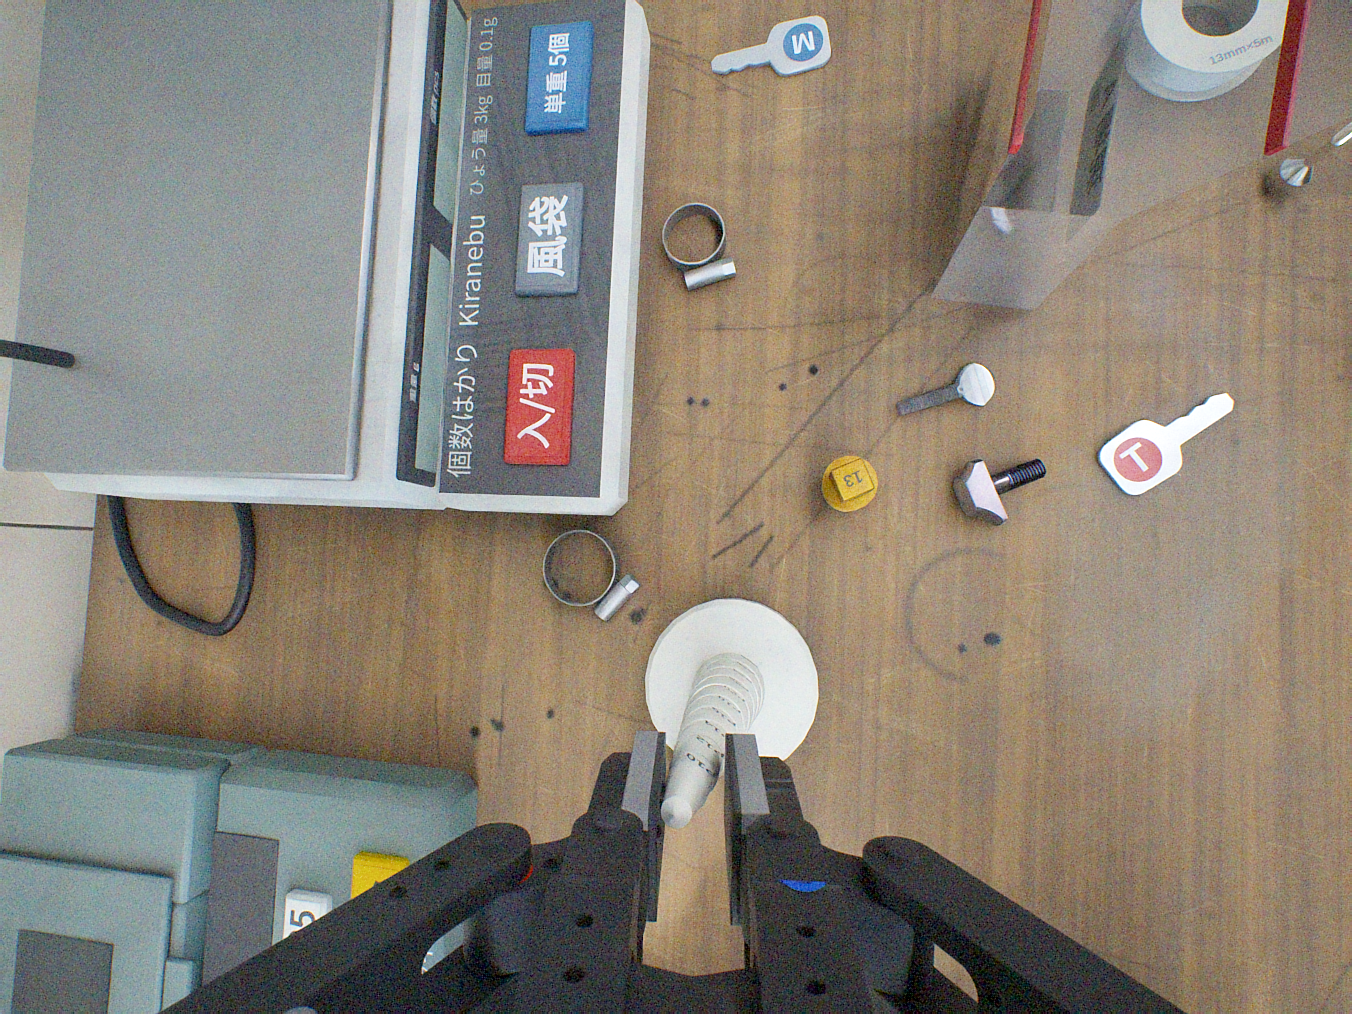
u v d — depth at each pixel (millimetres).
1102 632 266
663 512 299
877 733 278
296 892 273
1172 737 259
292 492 267
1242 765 255
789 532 289
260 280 254
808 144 297
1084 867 262
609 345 271
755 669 262
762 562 290
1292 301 260
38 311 271
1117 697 263
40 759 292
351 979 88
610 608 292
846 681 281
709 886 286
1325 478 255
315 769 290
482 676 309
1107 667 264
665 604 296
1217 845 255
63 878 280
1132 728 262
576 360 272
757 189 300
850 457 271
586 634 302
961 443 279
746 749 150
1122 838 260
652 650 281
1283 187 258
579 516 305
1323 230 260
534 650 306
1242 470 260
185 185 262
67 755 292
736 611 274
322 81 254
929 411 282
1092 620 266
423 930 96
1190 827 256
